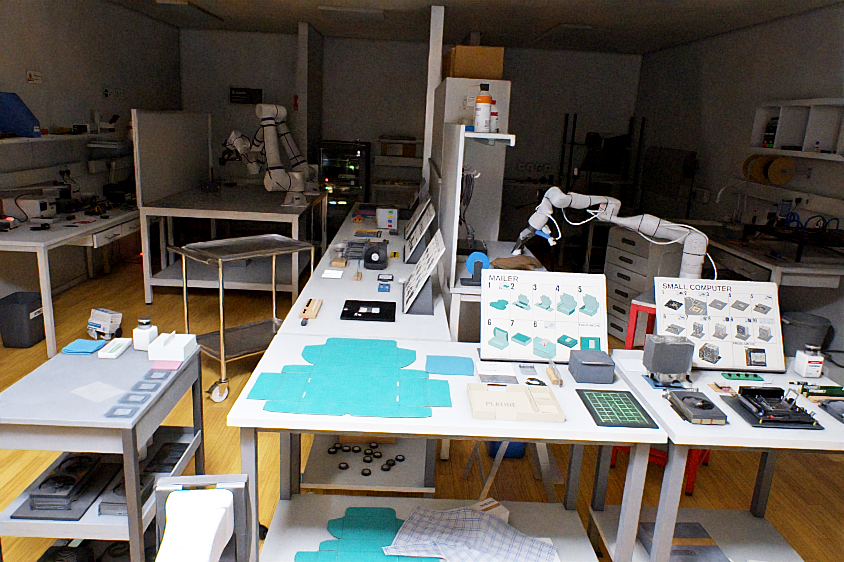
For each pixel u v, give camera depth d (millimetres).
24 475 2794
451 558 2108
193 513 620
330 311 2588
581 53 8077
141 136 5024
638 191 8029
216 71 8057
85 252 5850
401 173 8422
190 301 5391
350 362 2062
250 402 1751
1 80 4528
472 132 2756
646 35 6464
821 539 2649
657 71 7597
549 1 4949
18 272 4836
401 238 4214
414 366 2065
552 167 8436
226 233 7982
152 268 6397
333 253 3375
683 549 2139
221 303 3467
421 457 2741
